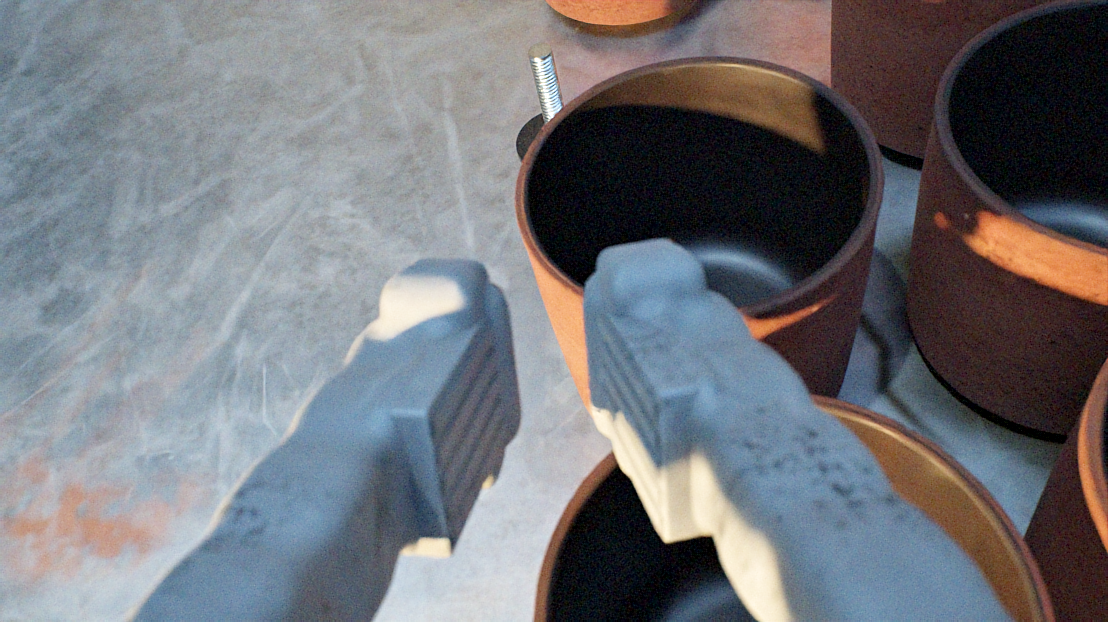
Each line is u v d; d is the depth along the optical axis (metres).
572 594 0.175
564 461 0.265
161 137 0.382
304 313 0.314
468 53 0.380
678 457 0.129
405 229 0.328
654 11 0.357
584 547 0.177
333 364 0.299
